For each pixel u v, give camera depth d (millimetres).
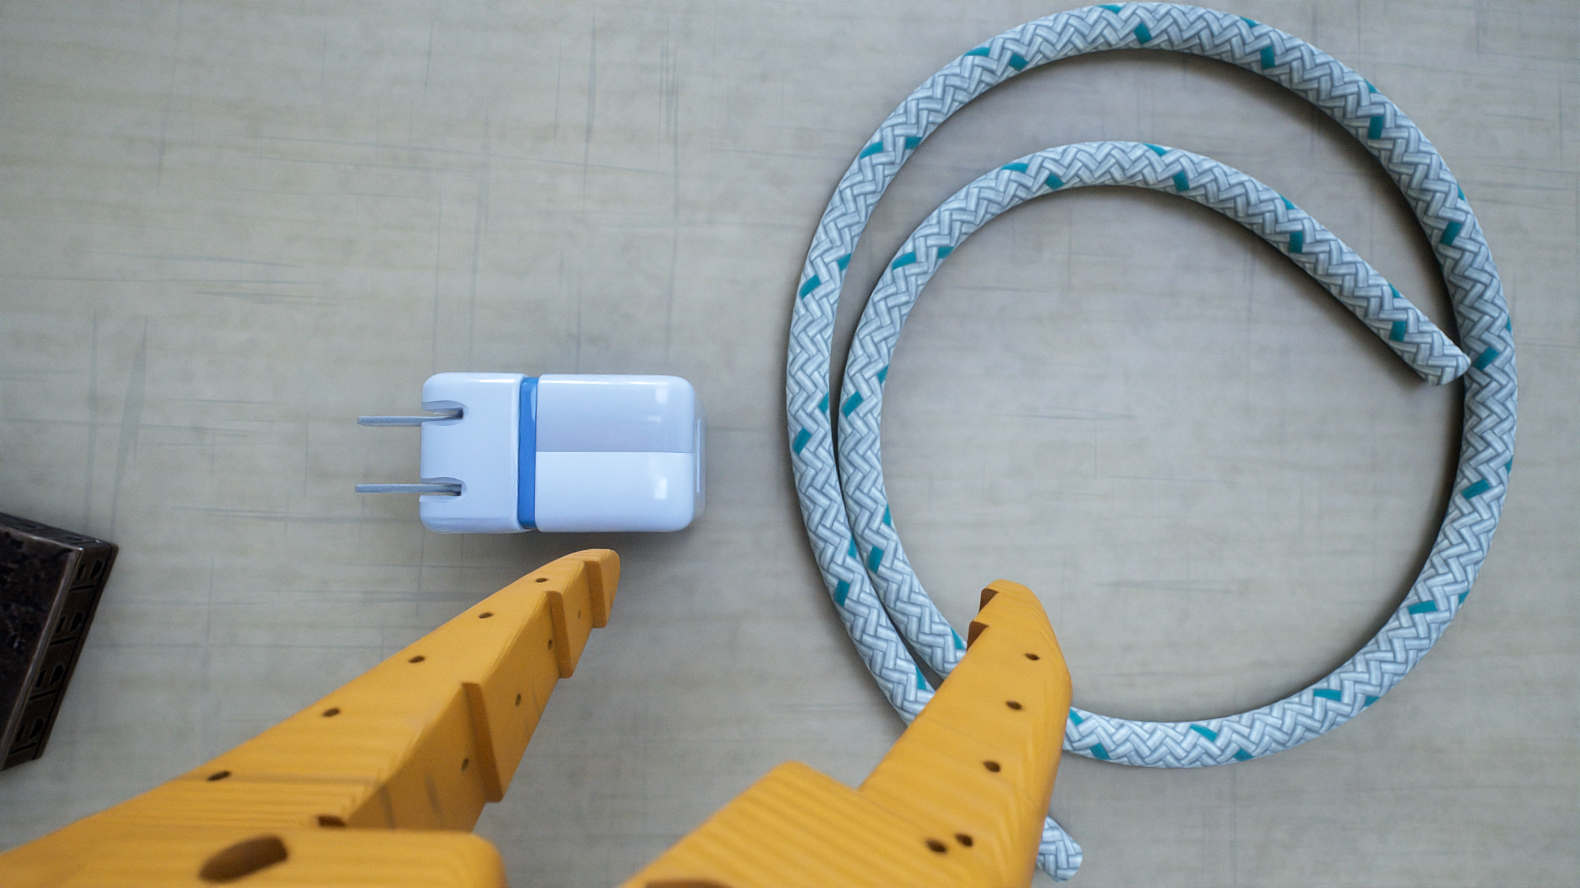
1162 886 178
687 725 169
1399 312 180
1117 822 178
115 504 159
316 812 58
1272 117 190
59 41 163
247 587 161
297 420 164
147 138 164
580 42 174
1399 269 192
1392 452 189
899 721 174
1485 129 196
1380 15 195
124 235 162
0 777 155
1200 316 186
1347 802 184
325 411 165
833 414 176
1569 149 198
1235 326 187
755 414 174
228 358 163
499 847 164
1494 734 188
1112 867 177
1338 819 183
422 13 171
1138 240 185
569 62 173
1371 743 185
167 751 158
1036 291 182
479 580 166
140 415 161
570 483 122
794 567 173
